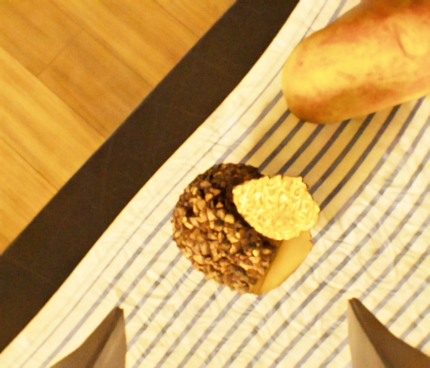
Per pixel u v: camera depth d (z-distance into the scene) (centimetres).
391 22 30.7
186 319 34.6
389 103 32.5
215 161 35.8
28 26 137.9
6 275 35.7
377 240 34.5
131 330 34.7
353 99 31.8
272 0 37.2
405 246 34.4
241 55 36.8
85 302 35.0
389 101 32.2
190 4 136.1
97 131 133.1
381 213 34.7
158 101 36.7
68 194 36.2
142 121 36.6
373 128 35.5
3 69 136.7
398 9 30.8
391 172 35.1
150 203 35.6
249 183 30.2
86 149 132.6
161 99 36.7
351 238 34.6
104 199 36.0
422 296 33.9
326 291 34.3
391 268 34.3
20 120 134.6
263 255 30.4
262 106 36.1
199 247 30.9
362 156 35.3
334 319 34.0
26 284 35.6
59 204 36.1
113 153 36.4
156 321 34.7
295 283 34.5
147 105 36.7
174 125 36.4
